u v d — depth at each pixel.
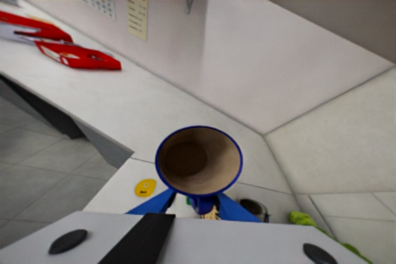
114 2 0.585
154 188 0.248
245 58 0.510
